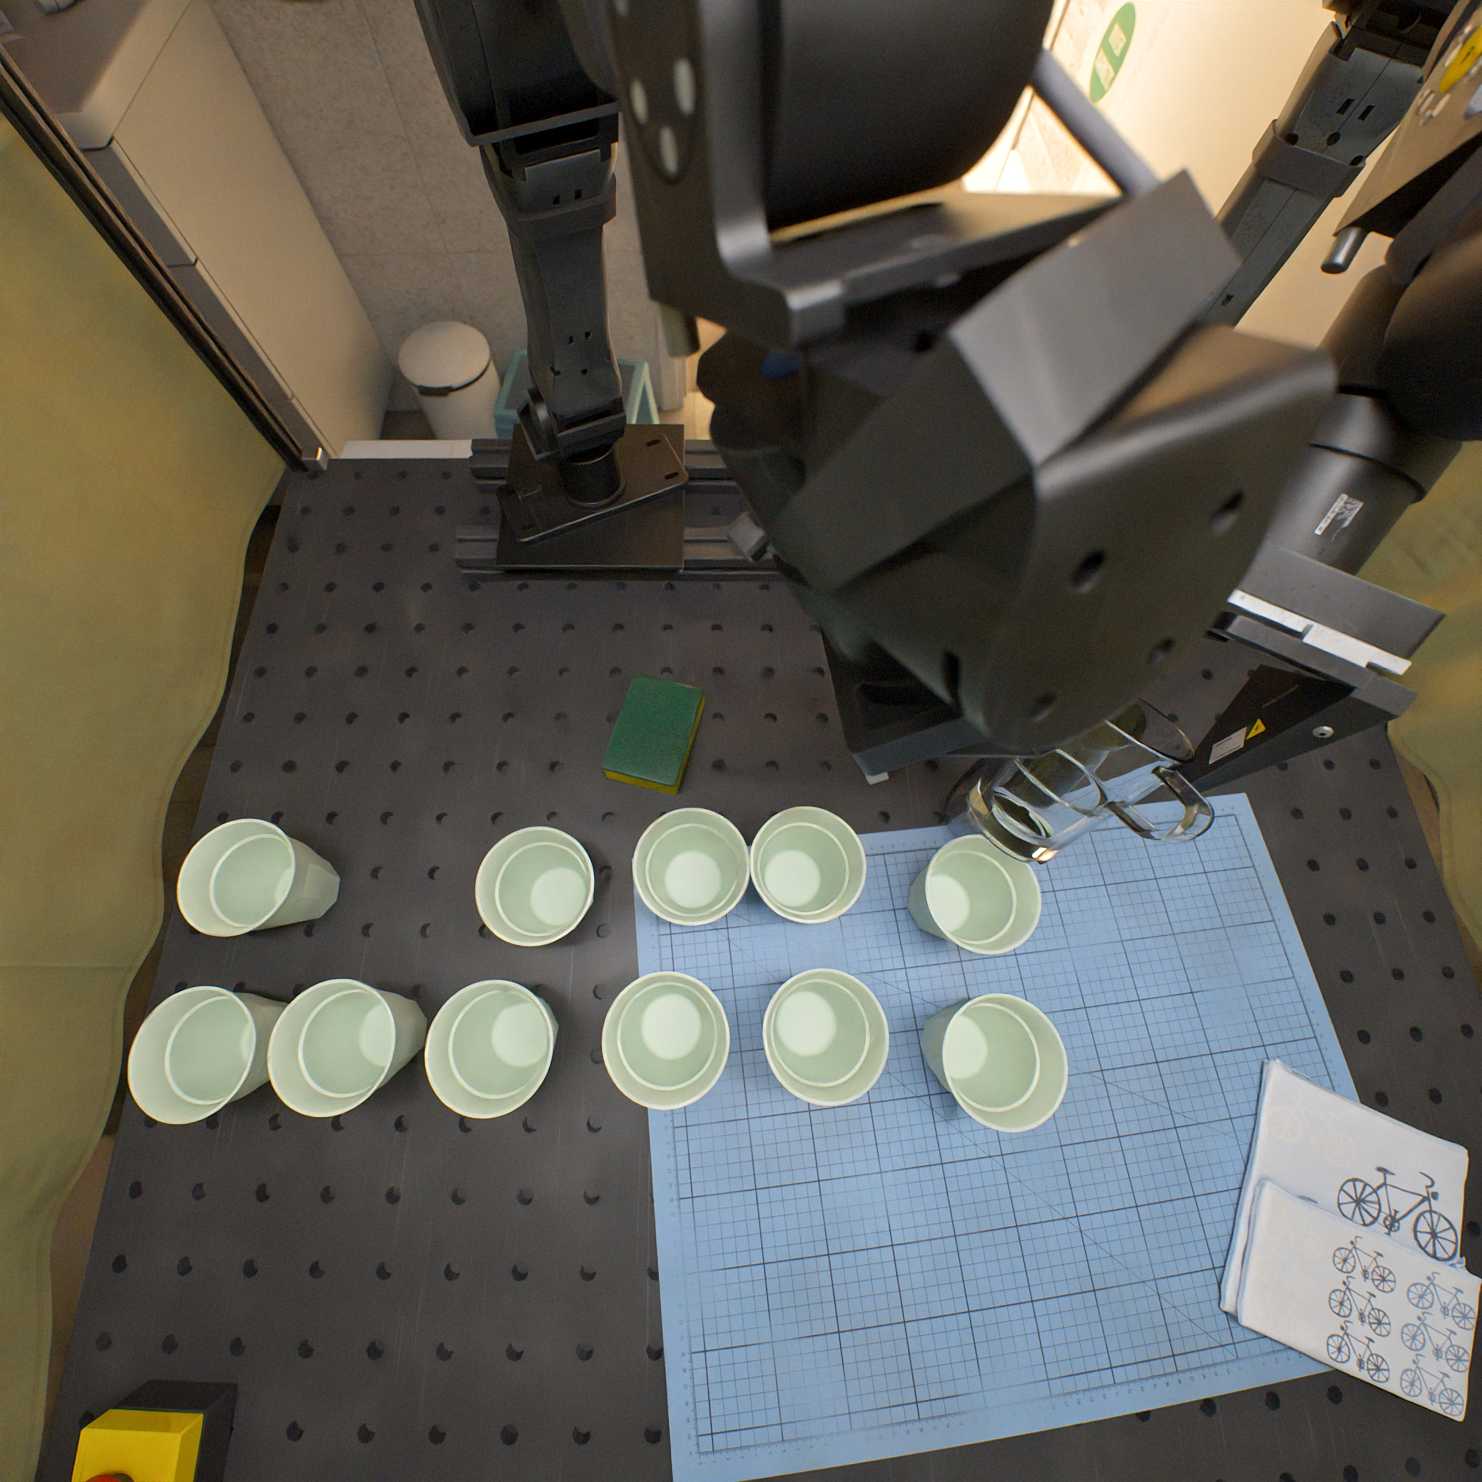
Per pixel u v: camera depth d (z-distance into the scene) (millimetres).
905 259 92
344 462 681
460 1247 442
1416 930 528
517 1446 404
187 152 884
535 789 560
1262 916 529
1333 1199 451
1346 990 511
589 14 126
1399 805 567
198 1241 439
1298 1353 423
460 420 1433
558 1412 411
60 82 736
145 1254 435
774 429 133
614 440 545
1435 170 175
